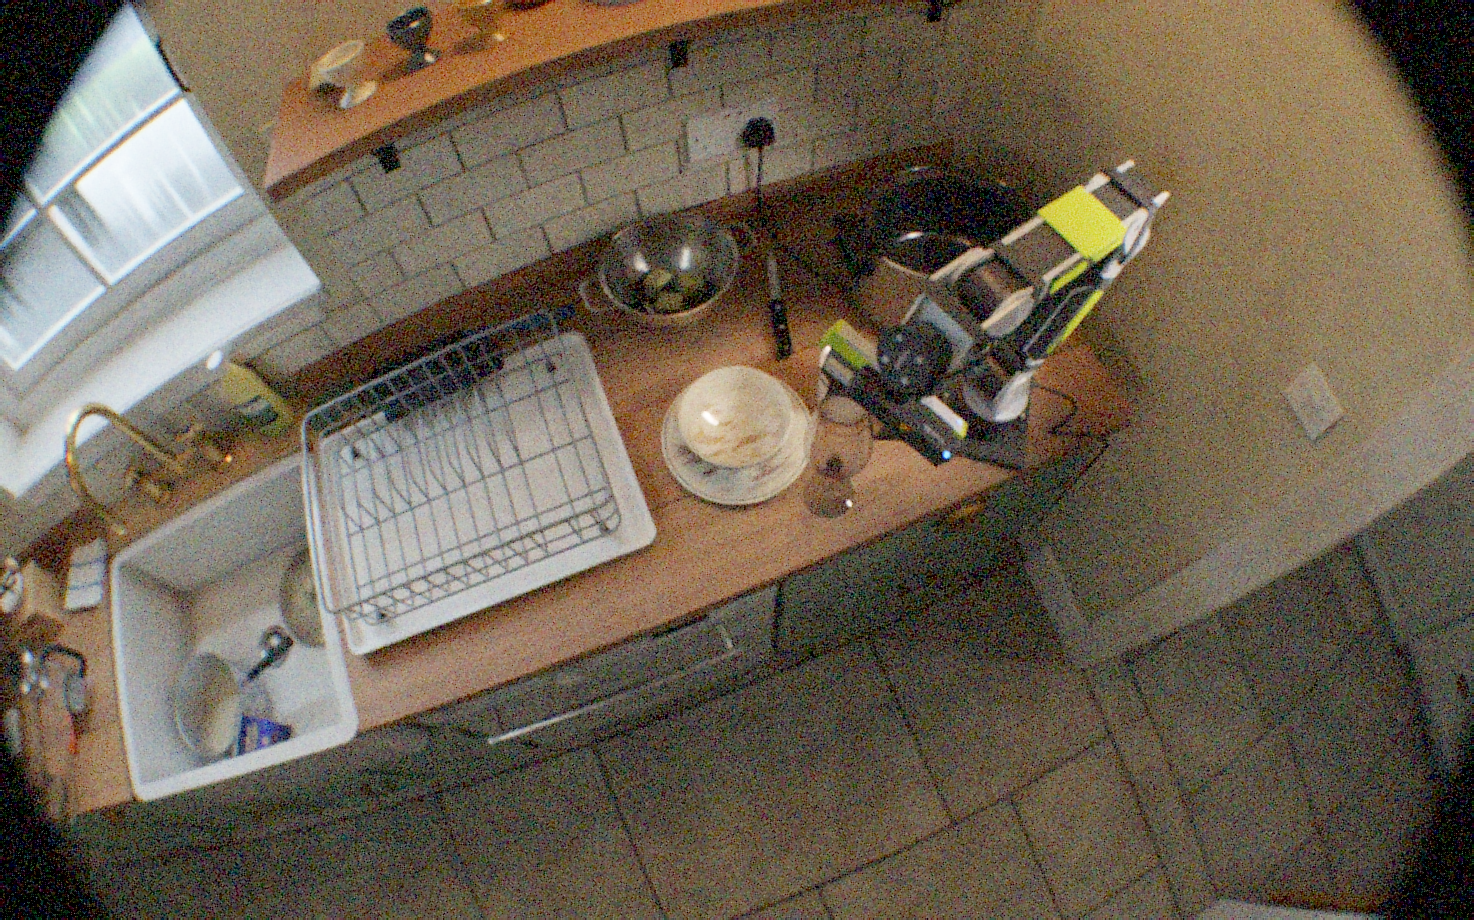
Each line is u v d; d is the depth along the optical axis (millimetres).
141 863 1462
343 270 906
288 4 511
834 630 1626
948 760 1649
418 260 953
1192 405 1017
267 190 518
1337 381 680
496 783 1655
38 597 839
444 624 907
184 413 938
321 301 919
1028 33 967
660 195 1053
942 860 1545
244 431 1049
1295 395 764
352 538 956
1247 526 944
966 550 1467
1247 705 1627
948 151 1177
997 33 954
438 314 1061
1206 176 779
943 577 1659
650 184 1027
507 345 1083
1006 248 618
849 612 1532
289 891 1493
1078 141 1019
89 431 831
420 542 951
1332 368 682
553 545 944
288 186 528
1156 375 1087
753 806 1626
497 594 918
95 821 884
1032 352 803
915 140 1137
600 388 1017
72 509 925
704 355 1059
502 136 830
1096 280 715
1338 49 441
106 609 914
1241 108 650
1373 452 631
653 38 574
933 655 1759
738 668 1588
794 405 1002
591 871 1563
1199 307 916
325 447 1005
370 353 1059
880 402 661
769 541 942
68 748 783
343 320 978
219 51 505
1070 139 1036
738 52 851
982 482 964
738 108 937
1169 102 774
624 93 849
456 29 598
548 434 985
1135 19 740
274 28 527
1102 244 609
